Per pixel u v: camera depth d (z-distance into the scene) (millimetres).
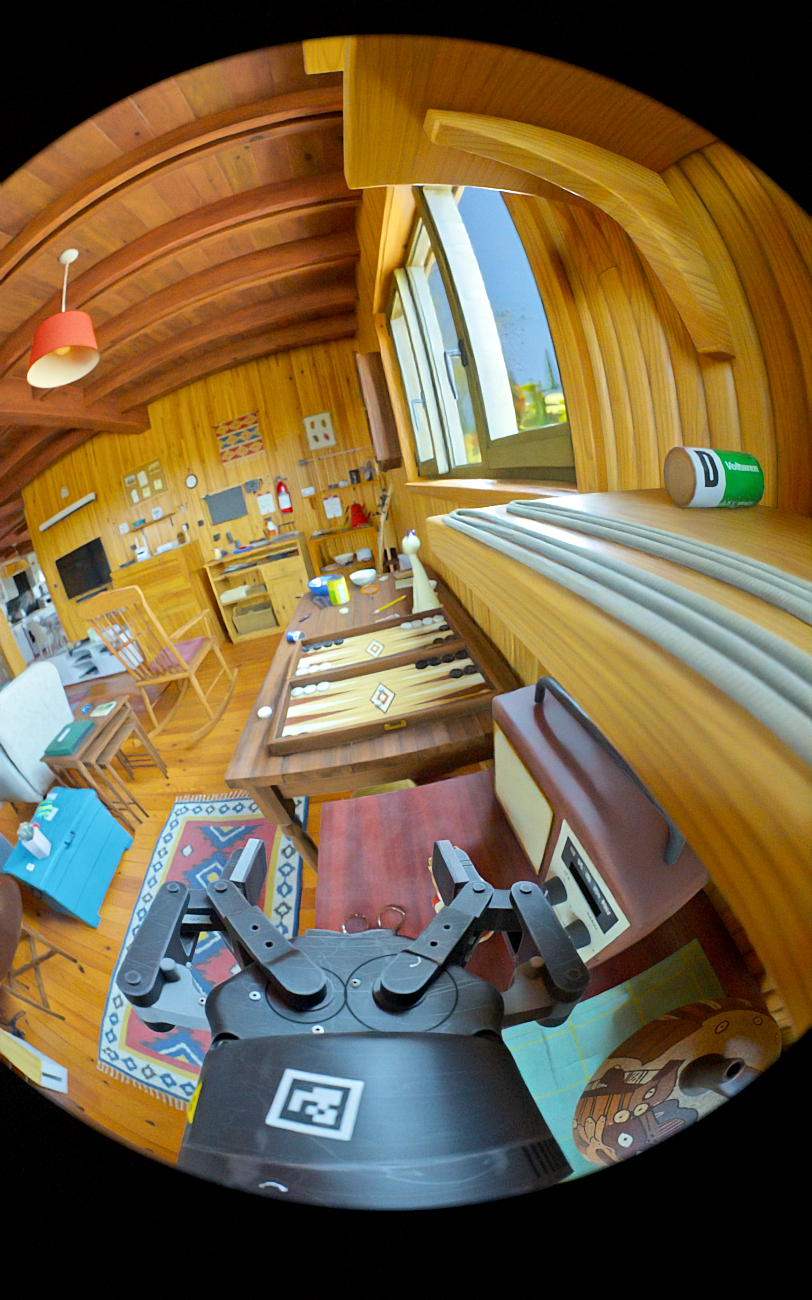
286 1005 51
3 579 4858
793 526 85
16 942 287
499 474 805
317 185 614
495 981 194
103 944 644
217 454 2932
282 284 1483
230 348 2116
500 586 109
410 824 393
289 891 976
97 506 2923
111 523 3029
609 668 55
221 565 3291
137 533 3120
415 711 642
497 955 219
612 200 67
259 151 359
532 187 105
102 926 721
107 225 396
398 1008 53
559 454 450
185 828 1270
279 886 997
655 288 133
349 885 324
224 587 3283
